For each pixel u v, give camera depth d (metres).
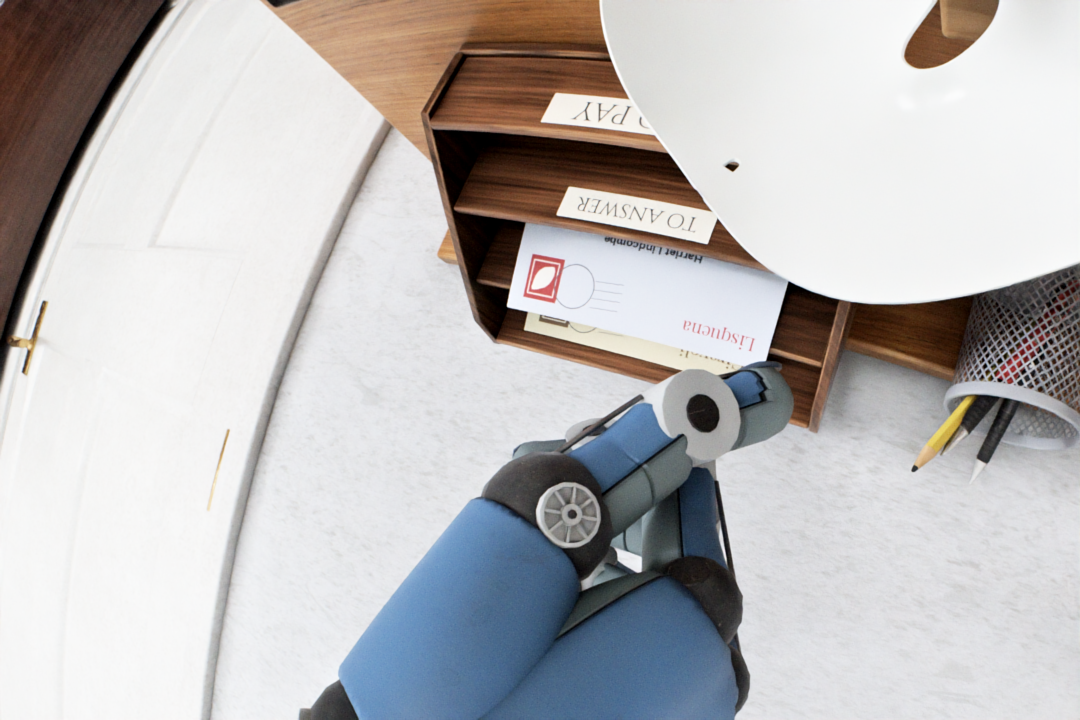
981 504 0.376
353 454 0.461
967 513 0.377
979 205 0.131
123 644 0.532
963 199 0.133
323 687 0.457
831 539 0.391
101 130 0.644
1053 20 0.103
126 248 0.581
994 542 0.373
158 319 0.542
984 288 0.132
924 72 0.128
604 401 0.423
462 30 0.227
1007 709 0.366
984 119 0.129
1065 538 0.365
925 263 0.136
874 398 0.391
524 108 0.233
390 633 0.122
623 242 0.305
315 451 0.470
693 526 0.184
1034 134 0.122
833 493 0.392
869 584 0.386
